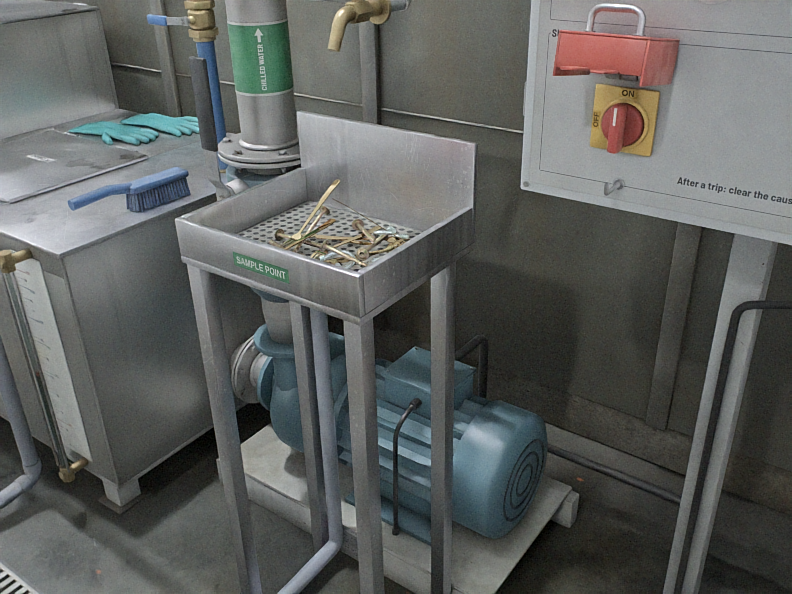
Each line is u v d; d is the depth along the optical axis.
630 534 1.791
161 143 2.145
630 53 0.790
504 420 1.565
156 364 1.799
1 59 2.158
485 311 2.104
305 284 1.059
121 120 2.323
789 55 0.801
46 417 1.895
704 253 1.677
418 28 1.875
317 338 1.451
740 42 0.823
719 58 0.841
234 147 1.511
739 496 1.894
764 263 1.050
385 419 1.666
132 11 2.471
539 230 1.900
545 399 2.126
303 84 2.166
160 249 1.720
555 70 0.840
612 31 0.897
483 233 2.004
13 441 2.143
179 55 2.423
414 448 1.618
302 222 1.315
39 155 2.028
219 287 1.900
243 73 1.425
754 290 1.073
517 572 1.699
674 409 1.877
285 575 1.705
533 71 0.975
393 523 1.675
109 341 1.672
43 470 2.033
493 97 1.829
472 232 1.218
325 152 1.335
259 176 1.501
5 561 1.761
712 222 0.917
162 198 1.734
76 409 1.762
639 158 0.938
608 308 1.873
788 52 0.801
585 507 1.870
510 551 1.635
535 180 1.035
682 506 1.289
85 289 1.589
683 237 1.671
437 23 1.839
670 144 0.909
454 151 1.176
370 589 1.278
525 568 1.709
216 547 1.782
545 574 1.693
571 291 1.916
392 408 1.663
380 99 2.028
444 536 1.456
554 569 1.705
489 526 1.544
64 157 2.011
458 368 1.647
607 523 1.823
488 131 1.874
